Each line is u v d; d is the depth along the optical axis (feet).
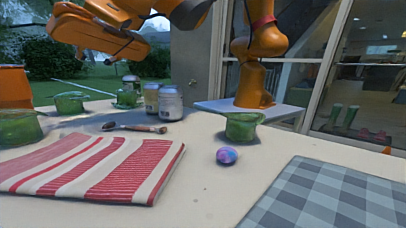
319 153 1.282
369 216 0.757
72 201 0.804
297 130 3.188
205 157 1.174
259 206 0.782
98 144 1.246
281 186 0.907
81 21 1.284
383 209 0.794
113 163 1.033
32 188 0.825
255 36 2.570
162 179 0.886
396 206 0.813
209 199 0.828
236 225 0.696
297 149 1.327
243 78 2.880
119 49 1.588
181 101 1.778
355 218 0.744
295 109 2.998
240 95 2.983
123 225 0.696
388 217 0.759
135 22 1.346
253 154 1.233
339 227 0.701
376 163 1.188
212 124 1.779
